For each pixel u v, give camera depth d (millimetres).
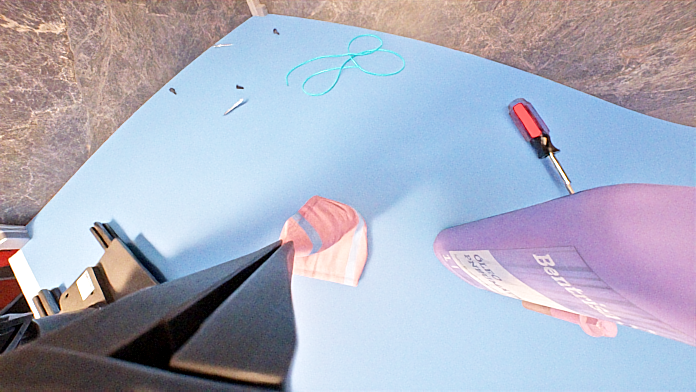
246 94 371
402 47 399
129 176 312
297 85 369
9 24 211
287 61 407
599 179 244
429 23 367
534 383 163
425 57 379
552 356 170
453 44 379
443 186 259
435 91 335
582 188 241
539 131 253
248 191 279
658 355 160
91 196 302
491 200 246
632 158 253
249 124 335
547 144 247
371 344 192
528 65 336
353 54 390
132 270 216
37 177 282
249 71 404
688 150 251
